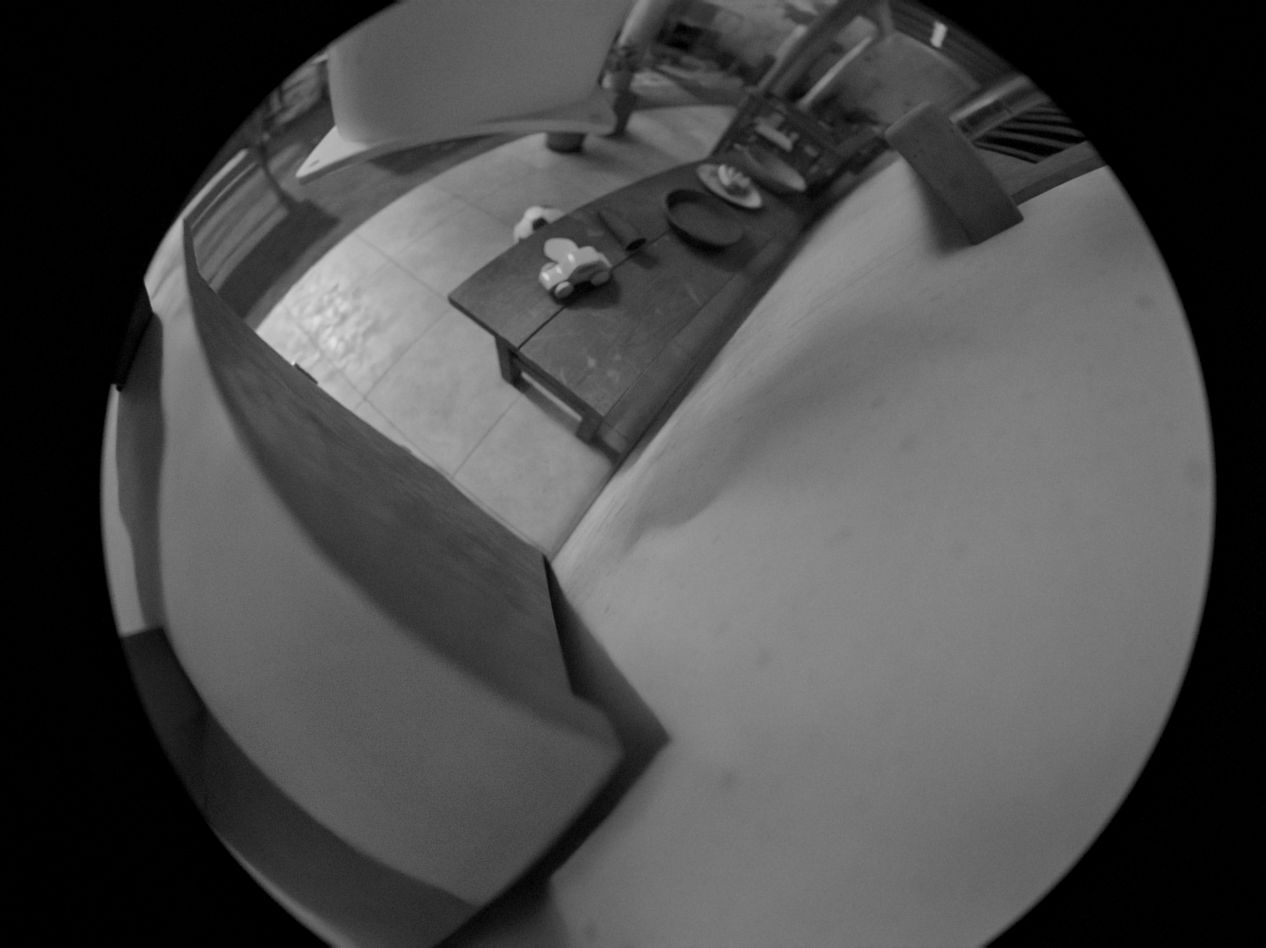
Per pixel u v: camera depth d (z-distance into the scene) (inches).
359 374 27.14
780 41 54.78
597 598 9.83
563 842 2.95
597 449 37.03
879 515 3.09
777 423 7.05
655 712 3.98
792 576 3.73
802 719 2.30
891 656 2.03
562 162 39.31
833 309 8.60
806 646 2.86
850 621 2.62
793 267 26.65
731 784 2.29
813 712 2.27
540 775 2.02
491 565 8.90
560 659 5.27
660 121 50.74
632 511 13.81
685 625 4.96
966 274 3.36
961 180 2.37
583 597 11.31
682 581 6.06
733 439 8.93
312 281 23.21
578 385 18.94
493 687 2.08
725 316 46.24
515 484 33.38
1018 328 2.08
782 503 4.94
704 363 31.40
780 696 2.68
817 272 14.78
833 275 11.35
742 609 4.11
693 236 21.69
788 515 4.61
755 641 3.51
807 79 76.39
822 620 2.92
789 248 56.30
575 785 2.10
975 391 2.54
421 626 2.08
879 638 2.24
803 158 41.13
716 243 22.26
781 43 56.23
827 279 11.79
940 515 2.37
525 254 18.39
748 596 4.19
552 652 5.36
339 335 25.85
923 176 2.92
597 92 2.83
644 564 8.39
